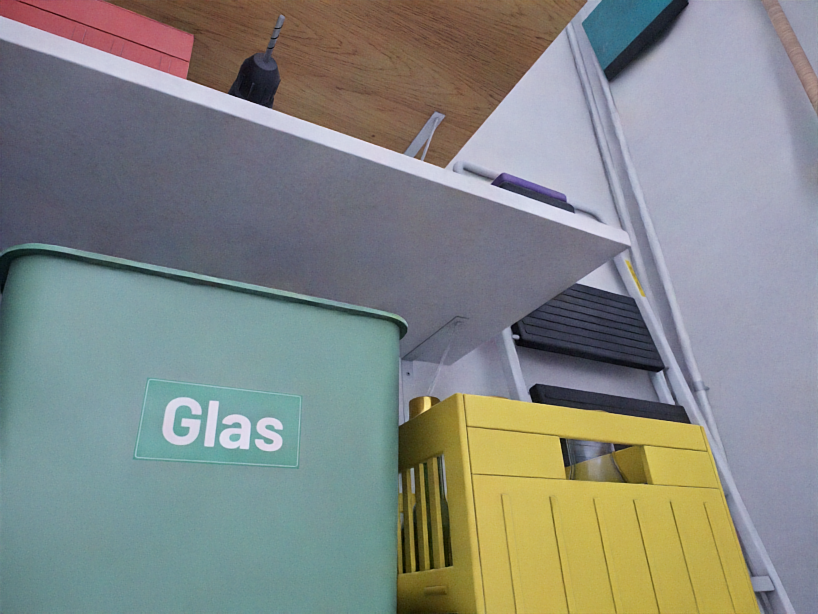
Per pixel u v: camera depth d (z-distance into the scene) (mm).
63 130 435
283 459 332
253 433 329
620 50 1425
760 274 1044
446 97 909
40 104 412
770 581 845
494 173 1176
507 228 583
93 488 281
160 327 328
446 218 562
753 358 1026
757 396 1007
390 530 349
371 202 533
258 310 363
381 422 373
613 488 417
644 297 1164
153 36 530
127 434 298
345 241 587
